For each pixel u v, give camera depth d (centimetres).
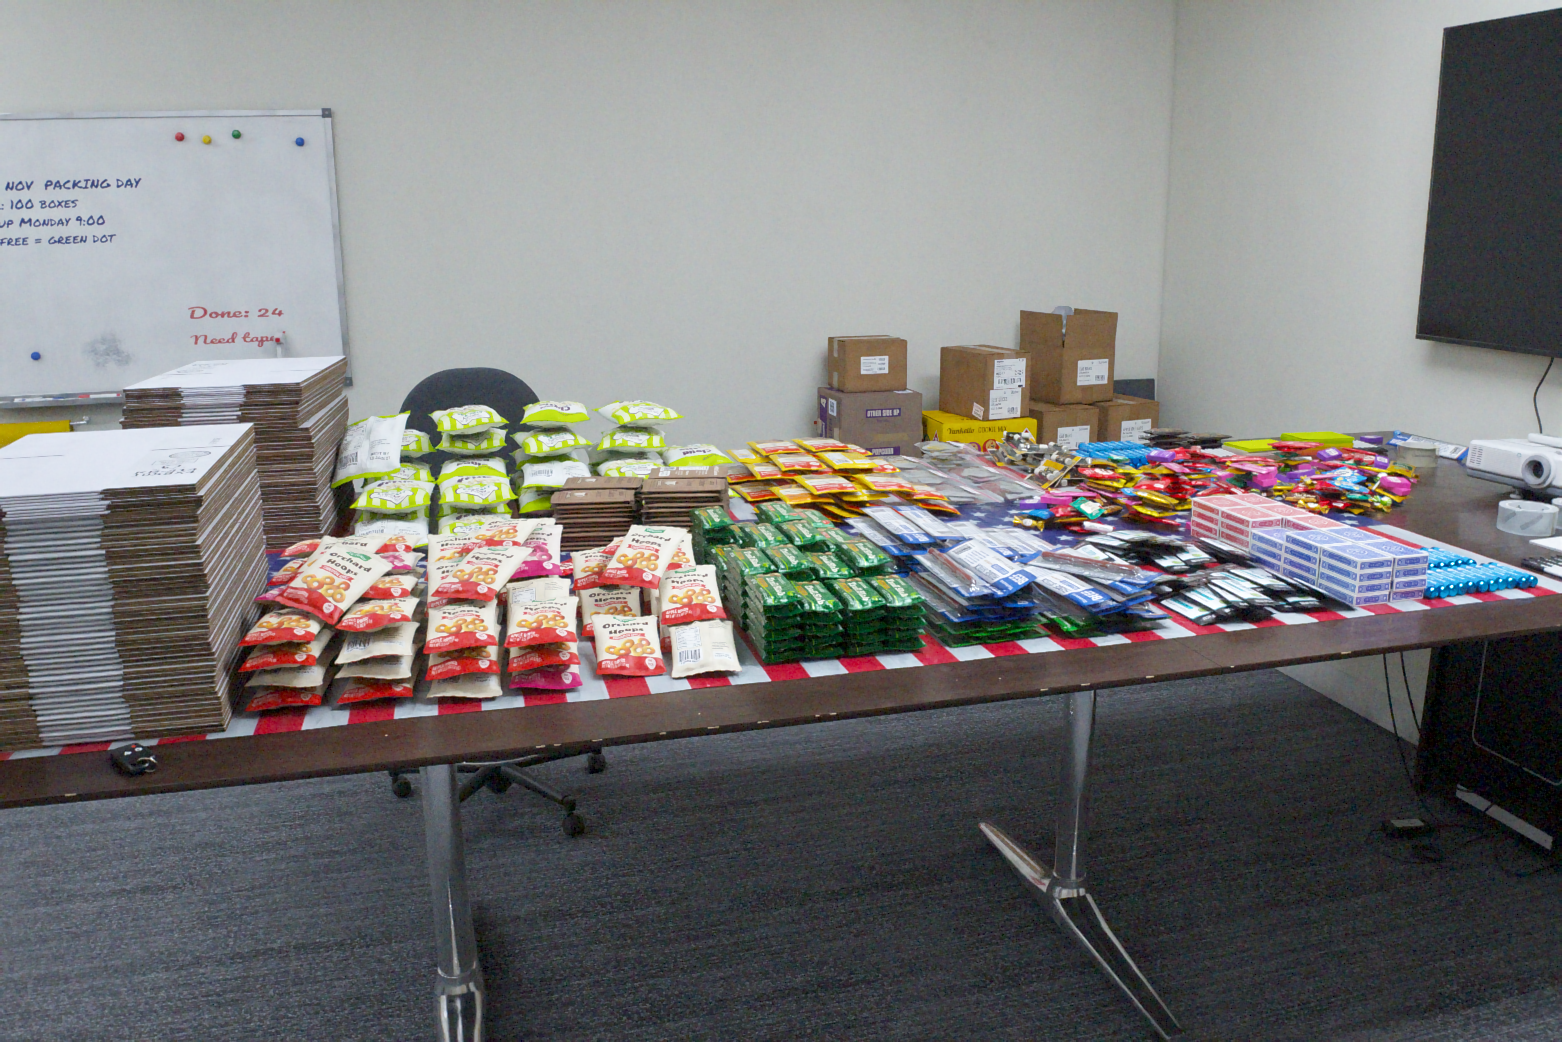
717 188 418.5
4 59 353.8
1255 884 281.3
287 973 249.9
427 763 139.9
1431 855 291.9
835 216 431.4
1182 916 268.9
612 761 350.9
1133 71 447.7
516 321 411.3
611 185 409.1
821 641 169.9
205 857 296.4
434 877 222.4
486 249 403.4
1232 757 348.8
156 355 382.8
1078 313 457.5
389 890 282.3
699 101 410.2
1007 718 378.8
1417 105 336.9
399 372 405.2
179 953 256.2
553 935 264.4
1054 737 364.4
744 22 407.9
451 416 257.0
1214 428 444.6
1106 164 453.3
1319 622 183.5
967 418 415.2
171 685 143.3
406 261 397.7
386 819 316.5
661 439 262.6
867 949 258.7
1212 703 388.2
